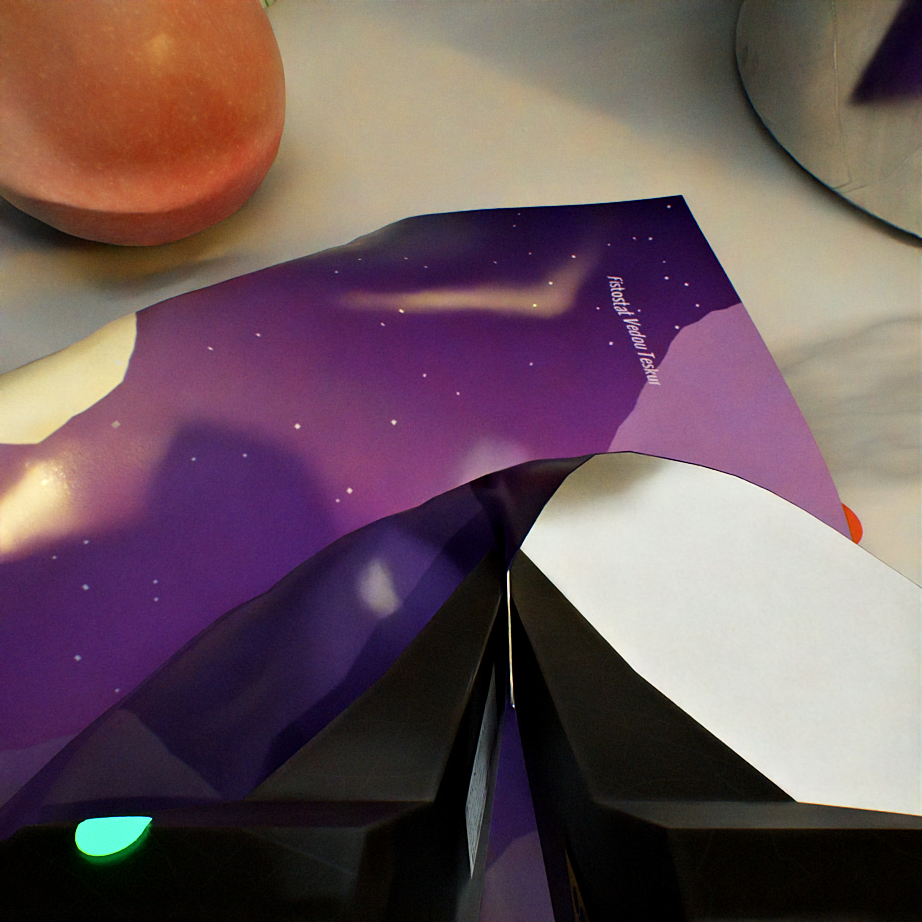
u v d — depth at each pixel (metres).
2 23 0.160
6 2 0.159
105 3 0.160
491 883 0.125
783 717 0.119
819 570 0.113
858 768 0.116
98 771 0.114
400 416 0.181
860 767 0.116
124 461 0.156
